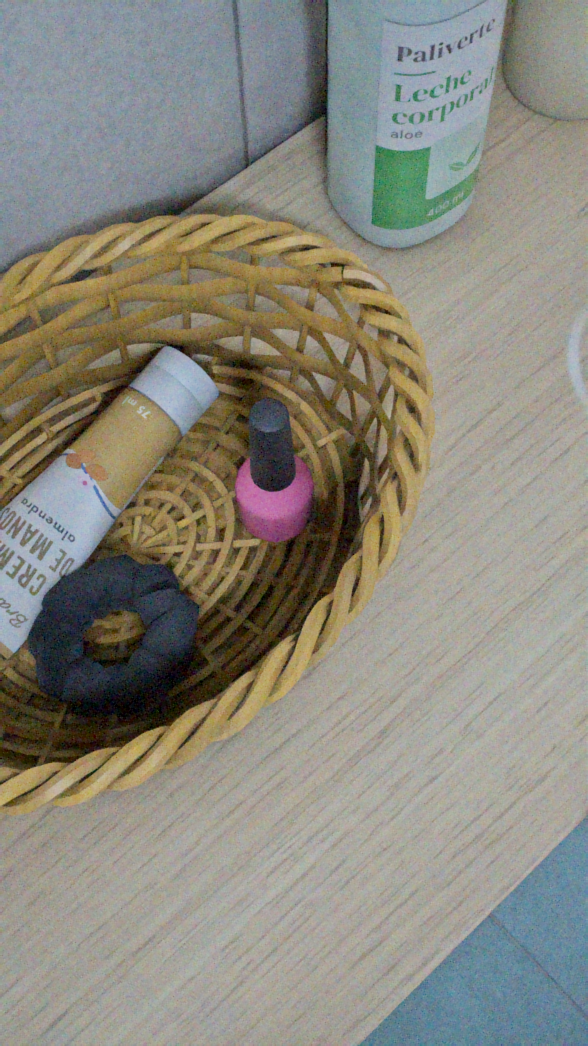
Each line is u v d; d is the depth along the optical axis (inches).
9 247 19.43
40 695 17.55
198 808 17.05
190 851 16.79
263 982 16.06
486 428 19.74
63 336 18.96
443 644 18.12
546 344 20.45
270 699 15.17
